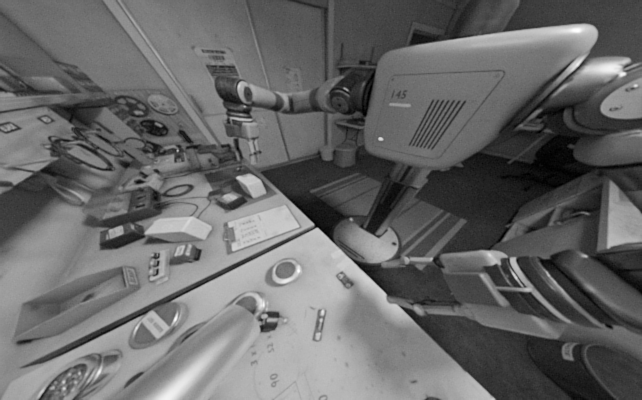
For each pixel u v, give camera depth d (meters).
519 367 0.715
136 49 1.075
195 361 0.173
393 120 0.331
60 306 0.308
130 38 1.034
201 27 1.168
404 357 0.248
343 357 0.249
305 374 0.235
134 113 1.237
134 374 0.237
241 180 0.557
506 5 0.196
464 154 0.298
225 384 0.228
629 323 0.091
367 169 2.389
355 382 0.228
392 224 1.446
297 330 0.277
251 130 0.419
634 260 0.095
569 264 0.115
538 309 0.117
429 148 0.320
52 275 0.356
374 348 0.257
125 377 0.235
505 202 1.694
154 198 0.559
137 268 0.376
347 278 0.343
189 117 1.480
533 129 1.942
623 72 0.166
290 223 0.487
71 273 0.368
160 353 0.255
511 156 2.612
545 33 0.173
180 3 1.053
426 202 1.711
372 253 0.968
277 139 2.170
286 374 0.235
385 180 0.694
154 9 1.018
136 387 0.149
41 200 0.429
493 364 0.724
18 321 0.254
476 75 0.217
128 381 0.219
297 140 2.404
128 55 1.074
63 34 0.911
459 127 0.268
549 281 0.115
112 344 0.265
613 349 0.605
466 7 0.214
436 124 0.284
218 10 1.156
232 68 1.415
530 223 1.258
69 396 0.201
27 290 0.312
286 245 0.424
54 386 0.211
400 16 1.881
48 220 0.414
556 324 0.117
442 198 1.767
